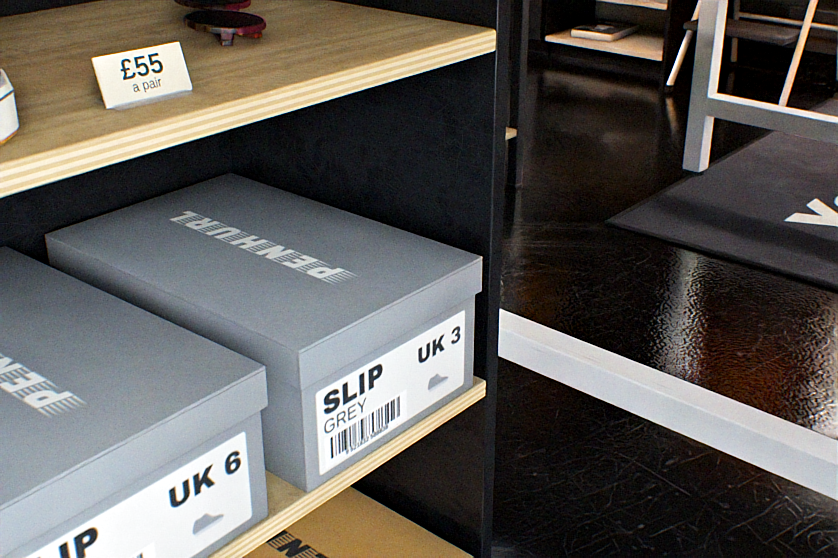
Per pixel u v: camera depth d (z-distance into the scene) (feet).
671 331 6.645
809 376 6.144
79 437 2.149
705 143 9.063
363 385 2.726
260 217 3.227
